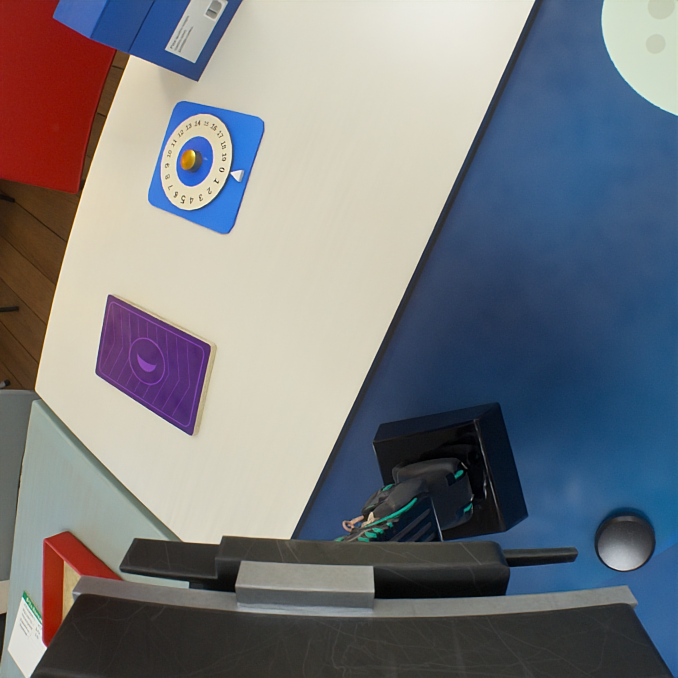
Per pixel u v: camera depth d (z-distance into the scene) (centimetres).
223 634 7.8
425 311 30.1
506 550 10.1
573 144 25.8
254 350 35.9
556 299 26.8
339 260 32.6
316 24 32.4
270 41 34.1
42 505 50.4
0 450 73.3
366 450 32.3
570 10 25.1
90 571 44.0
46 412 49.0
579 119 25.6
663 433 24.6
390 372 31.3
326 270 33.0
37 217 170.4
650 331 24.8
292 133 33.6
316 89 32.6
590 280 26.0
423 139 29.7
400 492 22.1
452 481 24.7
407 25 29.6
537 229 27.0
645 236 24.6
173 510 40.7
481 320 28.7
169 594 8.6
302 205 33.6
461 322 29.2
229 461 37.5
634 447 25.3
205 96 36.8
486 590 9.2
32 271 172.9
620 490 25.7
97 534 46.0
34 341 174.3
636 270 24.9
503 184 27.7
